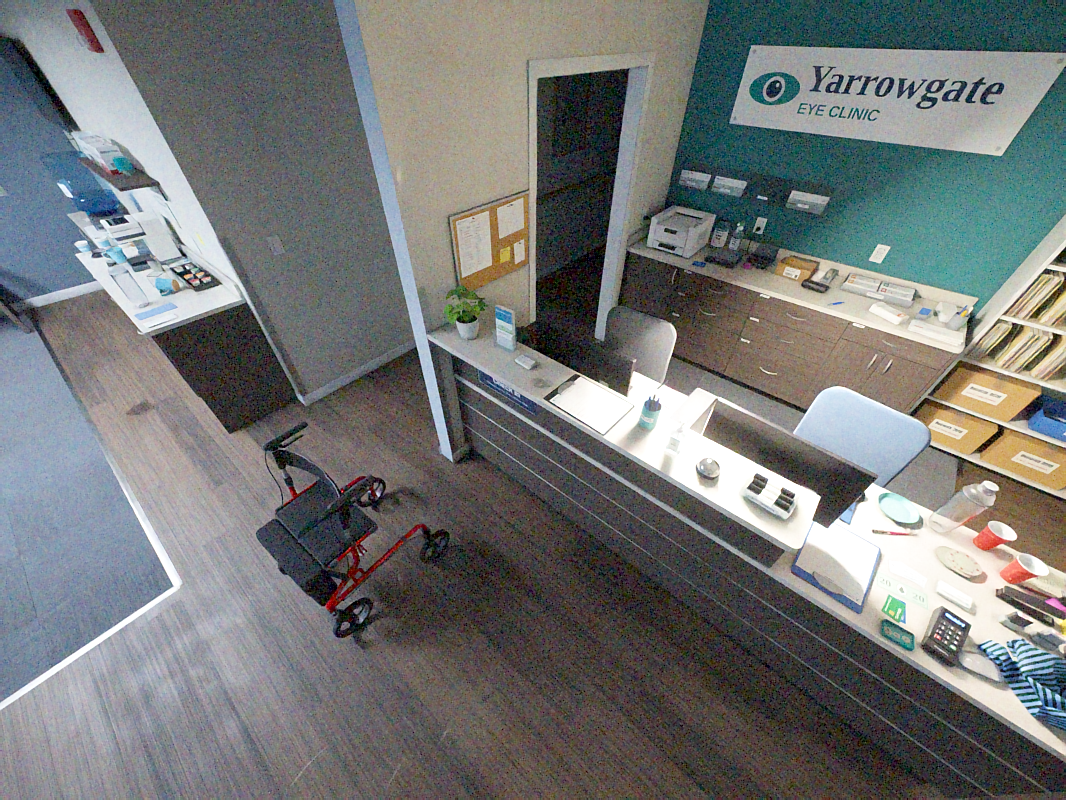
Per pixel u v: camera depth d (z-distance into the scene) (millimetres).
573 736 1738
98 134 2915
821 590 1473
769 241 3173
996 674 1277
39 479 2669
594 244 5421
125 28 1753
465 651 1965
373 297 3228
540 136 3830
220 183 2208
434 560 2293
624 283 3551
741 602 1746
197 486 2639
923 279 2712
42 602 2117
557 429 1972
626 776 1650
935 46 2202
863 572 1513
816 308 2670
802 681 1758
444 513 2512
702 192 3301
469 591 2171
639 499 1836
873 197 2661
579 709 1806
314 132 2433
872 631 1379
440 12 1446
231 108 2111
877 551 1569
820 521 1546
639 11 2222
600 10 2007
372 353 3461
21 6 2403
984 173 2318
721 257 3106
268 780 1633
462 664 1926
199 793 1606
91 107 2615
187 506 2531
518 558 2307
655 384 2305
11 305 4082
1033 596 1414
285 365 2939
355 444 2912
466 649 1971
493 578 2222
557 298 4493
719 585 1784
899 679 1406
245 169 2262
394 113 1477
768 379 3156
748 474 1445
